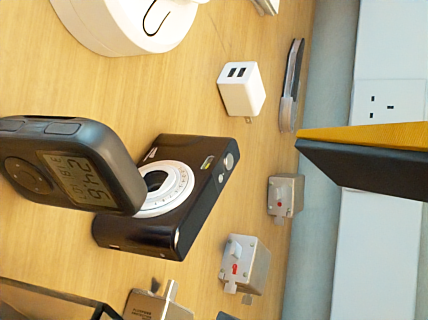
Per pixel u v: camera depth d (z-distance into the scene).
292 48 0.566
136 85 0.294
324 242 0.622
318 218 0.631
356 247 0.569
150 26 0.239
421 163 0.074
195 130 0.367
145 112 0.305
